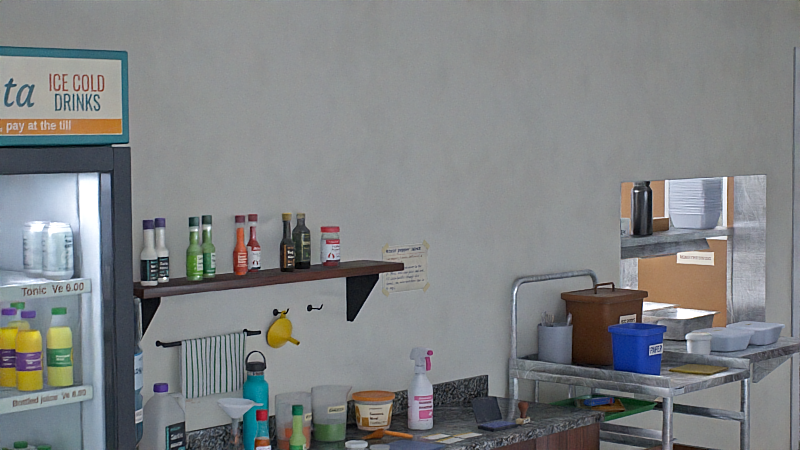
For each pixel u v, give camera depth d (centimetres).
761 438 677.4
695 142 628.8
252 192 452.0
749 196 677.3
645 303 719.5
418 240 506.4
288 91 461.1
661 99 609.2
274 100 457.1
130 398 340.6
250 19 448.9
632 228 644.7
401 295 501.3
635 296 548.1
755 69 661.9
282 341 457.2
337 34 475.4
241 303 450.4
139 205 421.7
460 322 523.7
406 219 501.7
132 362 340.6
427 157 508.2
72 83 326.2
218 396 445.2
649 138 604.0
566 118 563.6
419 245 506.4
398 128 497.3
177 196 431.4
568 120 564.6
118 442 338.6
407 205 501.8
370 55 486.5
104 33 411.1
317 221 472.0
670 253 666.5
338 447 446.9
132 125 419.0
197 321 438.4
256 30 450.8
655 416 614.5
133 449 341.7
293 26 461.6
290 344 465.5
